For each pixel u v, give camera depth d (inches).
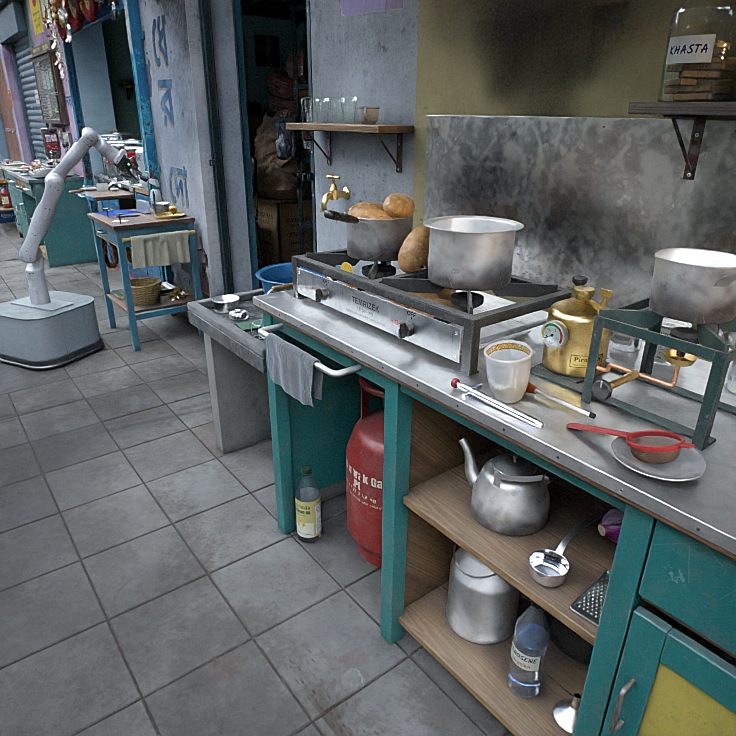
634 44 49.66
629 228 53.87
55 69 203.60
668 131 49.04
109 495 84.97
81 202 208.84
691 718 34.03
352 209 58.90
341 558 73.13
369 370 52.35
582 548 47.81
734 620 30.19
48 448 96.44
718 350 33.65
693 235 49.48
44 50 208.48
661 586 33.26
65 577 69.60
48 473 89.71
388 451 52.53
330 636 62.11
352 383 77.09
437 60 67.49
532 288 52.02
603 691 38.70
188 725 52.76
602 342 43.98
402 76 72.59
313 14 83.70
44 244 228.37
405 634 62.39
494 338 49.84
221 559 72.73
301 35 243.42
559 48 55.21
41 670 57.77
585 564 46.10
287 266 91.68
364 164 82.67
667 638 33.75
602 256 56.73
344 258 62.61
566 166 57.48
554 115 57.36
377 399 80.93
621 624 36.20
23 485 86.73
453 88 66.63
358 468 66.37
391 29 72.13
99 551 73.90
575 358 44.28
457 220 53.97
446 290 61.00
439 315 47.10
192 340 142.58
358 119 81.35
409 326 49.23
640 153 51.38
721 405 40.96
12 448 96.28
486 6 60.47
